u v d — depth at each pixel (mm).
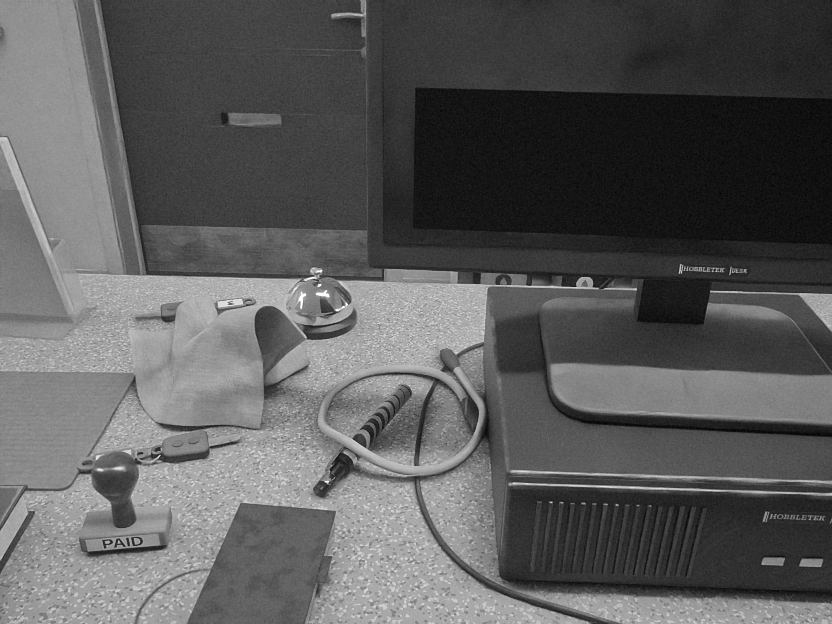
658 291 646
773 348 623
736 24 486
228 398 683
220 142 2878
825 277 546
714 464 512
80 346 811
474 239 553
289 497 610
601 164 525
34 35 2573
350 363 787
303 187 2948
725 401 556
